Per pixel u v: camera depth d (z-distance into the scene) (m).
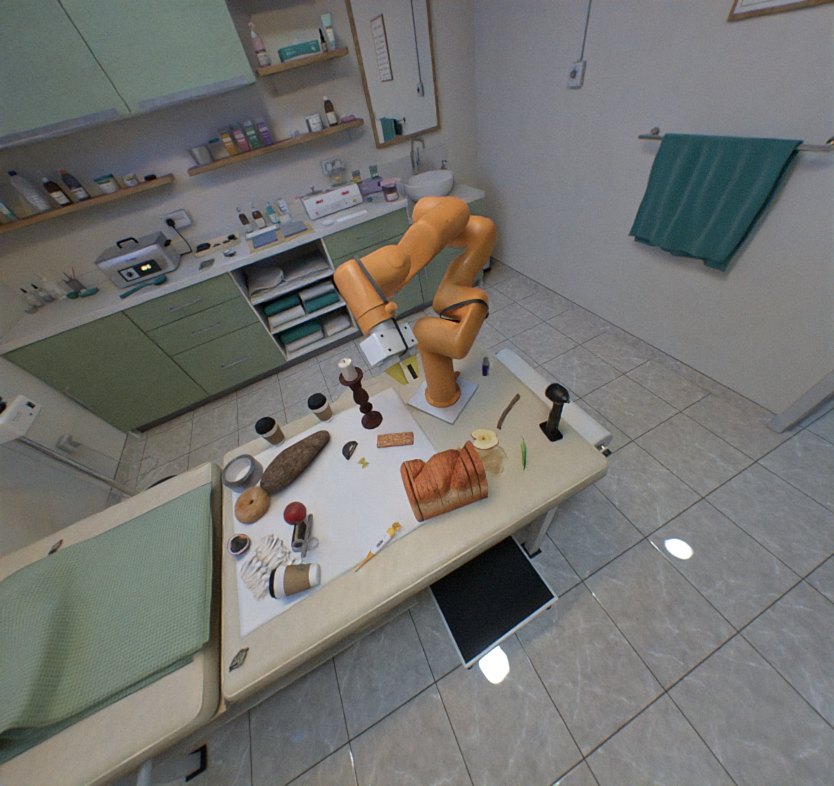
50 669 0.651
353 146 2.094
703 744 0.879
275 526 0.844
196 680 0.649
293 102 1.834
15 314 1.756
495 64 1.958
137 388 1.966
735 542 1.176
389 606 0.696
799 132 1.013
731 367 1.488
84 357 1.737
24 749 0.617
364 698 1.072
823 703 0.889
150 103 1.396
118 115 1.373
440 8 1.857
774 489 1.271
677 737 0.895
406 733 0.998
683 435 1.493
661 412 1.596
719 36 1.079
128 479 1.956
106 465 1.875
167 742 0.606
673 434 1.506
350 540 0.782
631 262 1.711
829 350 1.165
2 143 1.290
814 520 1.178
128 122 1.613
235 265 1.769
